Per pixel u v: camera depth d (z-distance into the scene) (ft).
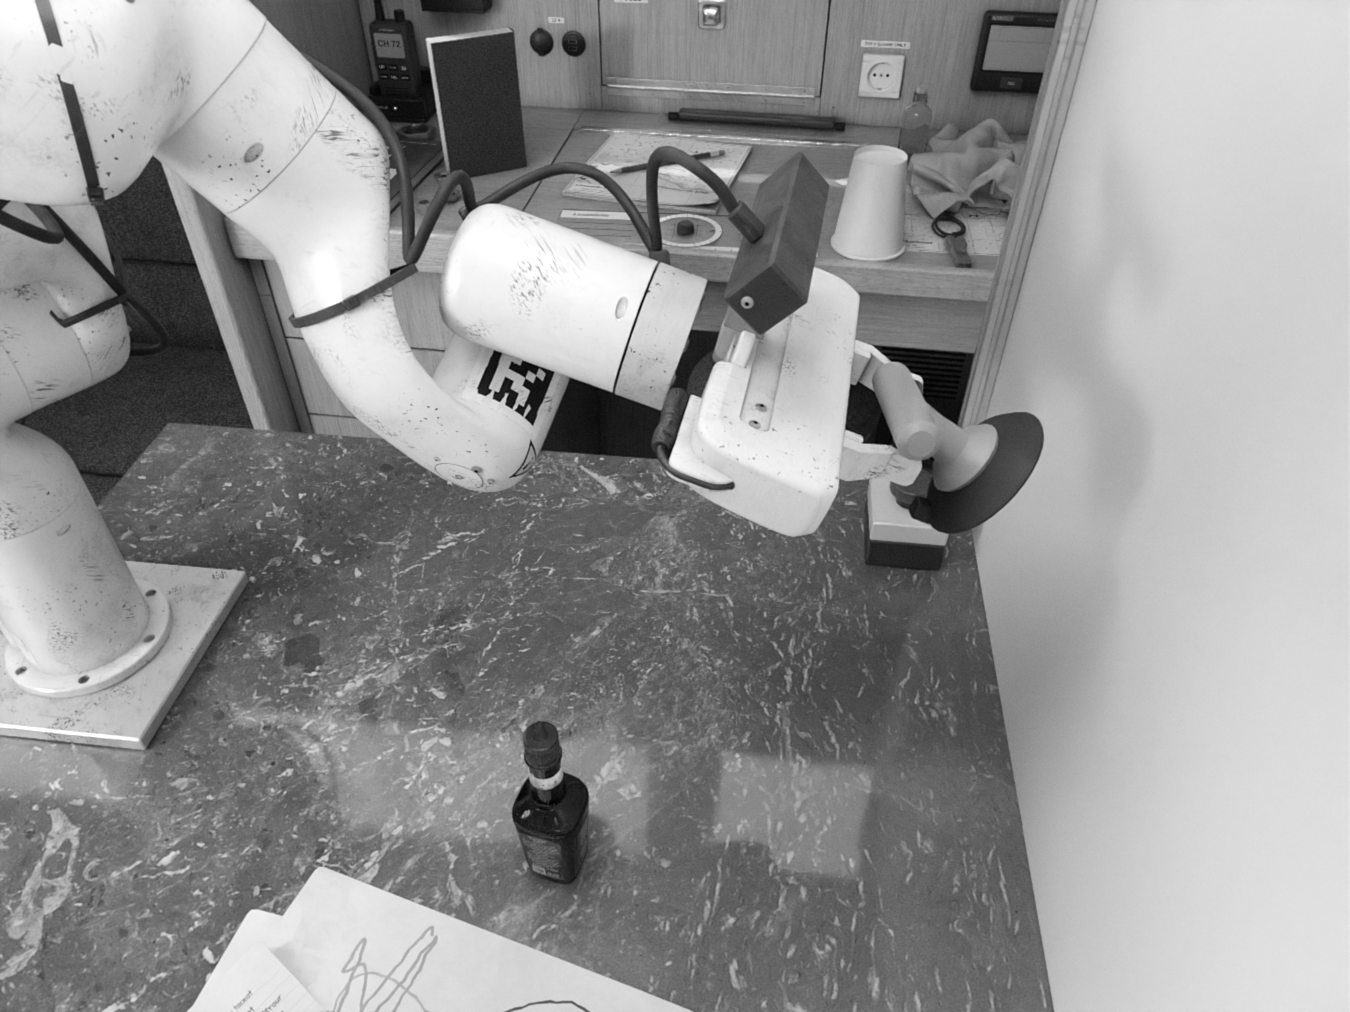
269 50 1.457
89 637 2.496
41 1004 1.999
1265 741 1.279
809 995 2.016
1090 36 2.261
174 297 5.593
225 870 2.219
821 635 2.754
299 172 1.506
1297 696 1.214
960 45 4.586
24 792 2.370
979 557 2.947
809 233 1.536
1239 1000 1.292
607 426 6.424
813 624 2.785
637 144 4.649
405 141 4.565
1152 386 1.741
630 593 2.875
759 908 2.155
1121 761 1.748
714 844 2.270
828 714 2.549
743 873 2.217
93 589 2.447
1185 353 1.615
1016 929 2.121
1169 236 1.718
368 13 4.903
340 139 1.536
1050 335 2.392
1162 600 1.629
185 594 2.803
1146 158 1.855
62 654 2.491
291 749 2.464
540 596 2.865
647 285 1.650
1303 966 1.157
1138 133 1.907
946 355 5.381
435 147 4.510
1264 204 1.392
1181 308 1.645
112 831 2.292
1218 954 1.356
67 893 2.177
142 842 2.271
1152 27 1.878
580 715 2.545
